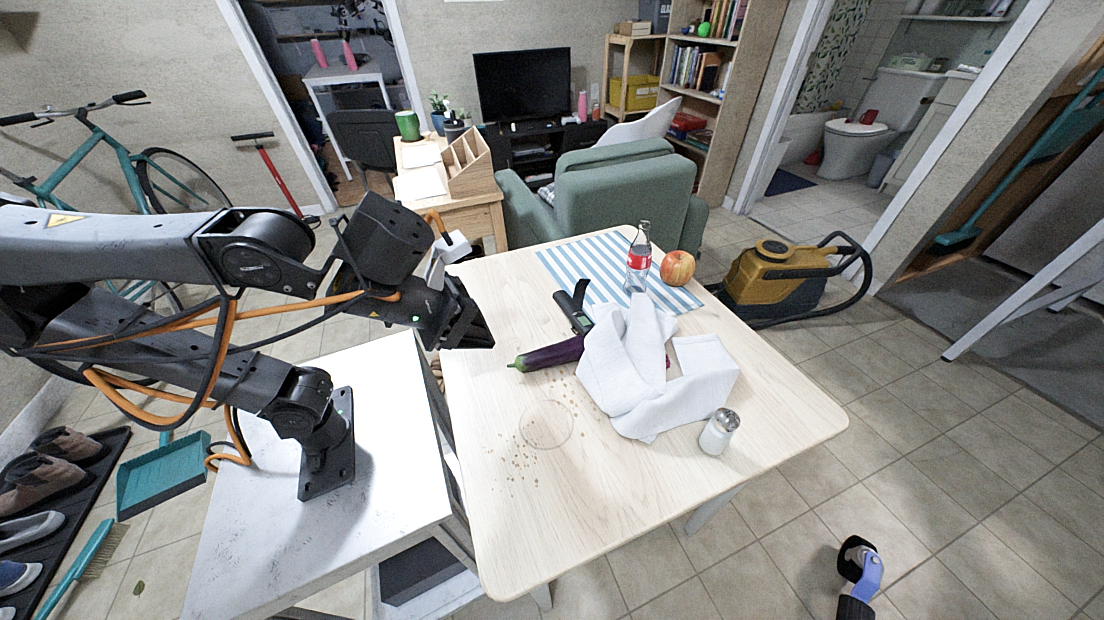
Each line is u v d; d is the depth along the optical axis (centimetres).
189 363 38.1
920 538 102.8
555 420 53.9
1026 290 123.6
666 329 65.7
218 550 44.4
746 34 186.5
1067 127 132.3
